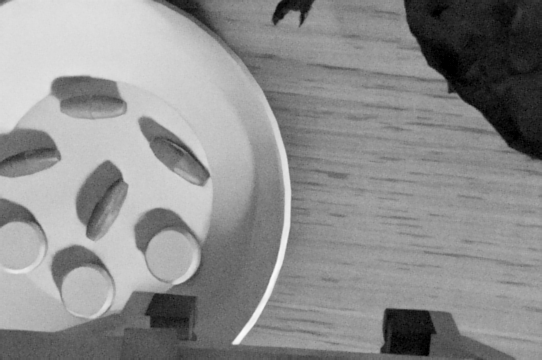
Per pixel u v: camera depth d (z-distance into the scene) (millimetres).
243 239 286
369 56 287
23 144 305
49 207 304
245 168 285
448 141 283
